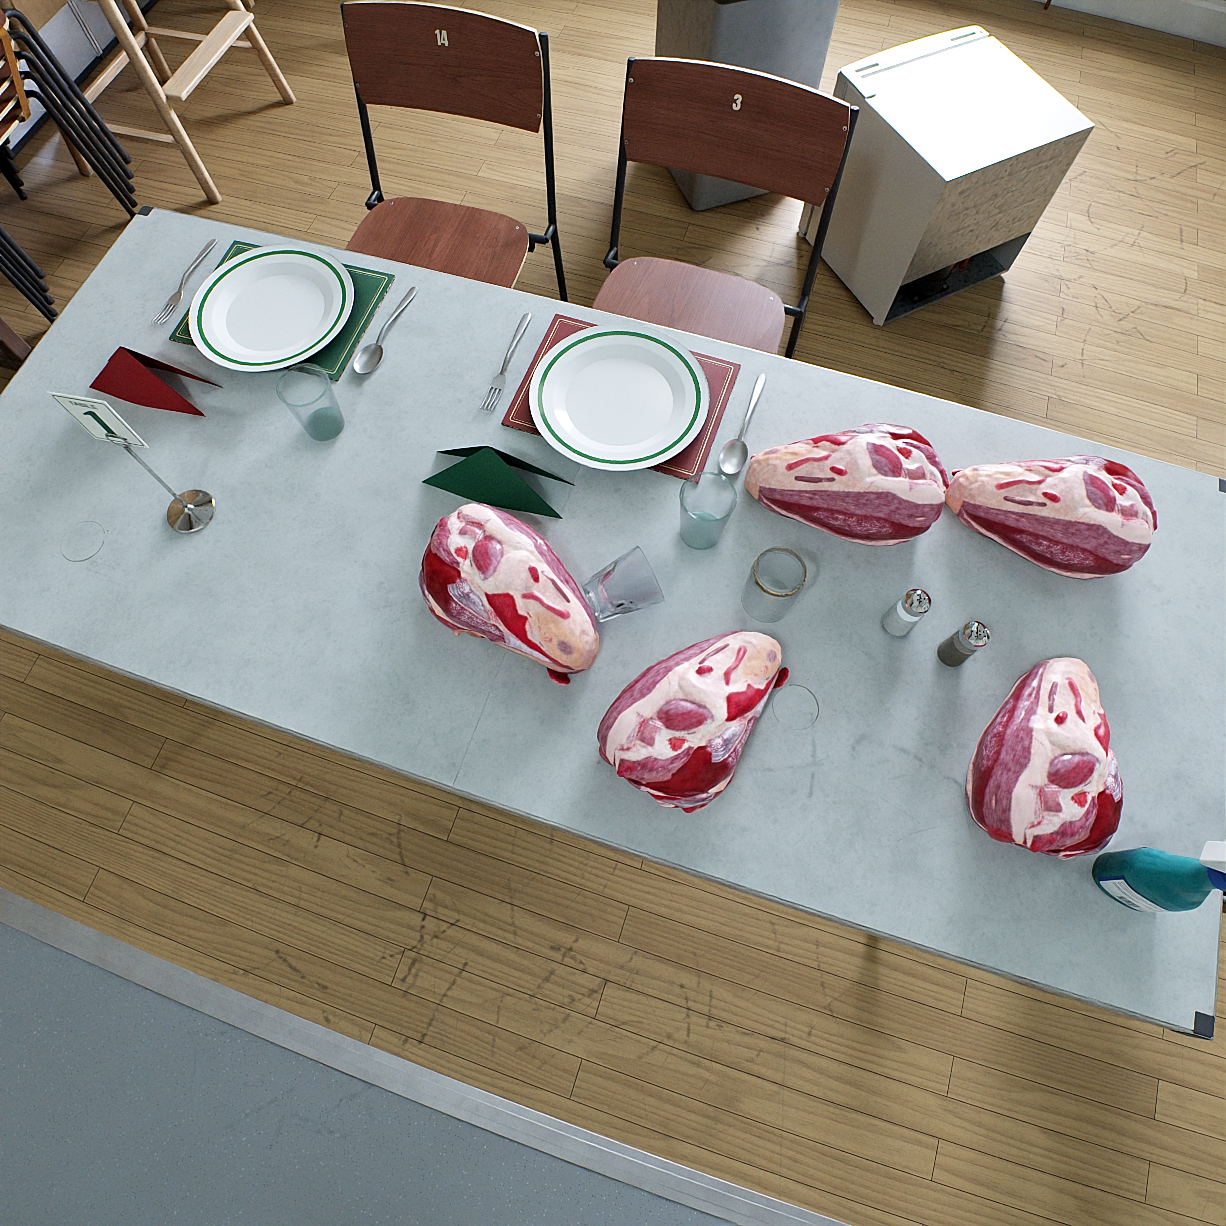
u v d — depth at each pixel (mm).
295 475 1079
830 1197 1360
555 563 953
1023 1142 1387
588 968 1512
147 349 1168
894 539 1010
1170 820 891
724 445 1079
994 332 2095
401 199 1683
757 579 913
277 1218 1353
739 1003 1486
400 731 941
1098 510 941
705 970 1509
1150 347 2077
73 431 1113
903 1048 1451
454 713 949
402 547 1035
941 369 2048
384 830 1615
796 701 951
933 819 896
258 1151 1394
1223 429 1975
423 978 1507
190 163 2203
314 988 1501
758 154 1379
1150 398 2012
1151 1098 1408
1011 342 2082
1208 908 853
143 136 2164
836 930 1533
